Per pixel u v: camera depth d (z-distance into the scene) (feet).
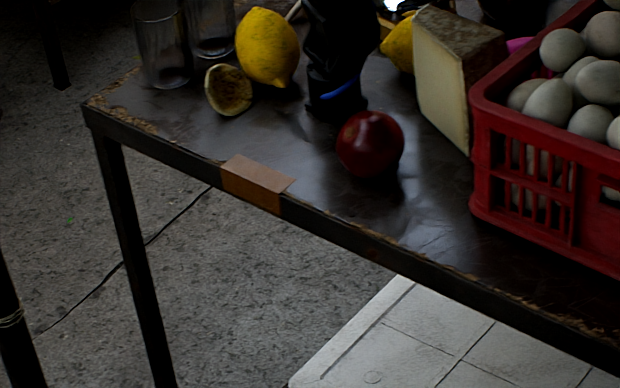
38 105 10.692
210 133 4.999
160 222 9.377
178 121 5.084
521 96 4.162
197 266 8.973
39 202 9.727
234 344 8.369
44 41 10.528
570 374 6.371
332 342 6.730
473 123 4.604
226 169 4.817
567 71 4.166
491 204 4.331
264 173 4.771
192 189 9.615
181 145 4.964
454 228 4.420
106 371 8.332
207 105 5.140
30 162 10.117
